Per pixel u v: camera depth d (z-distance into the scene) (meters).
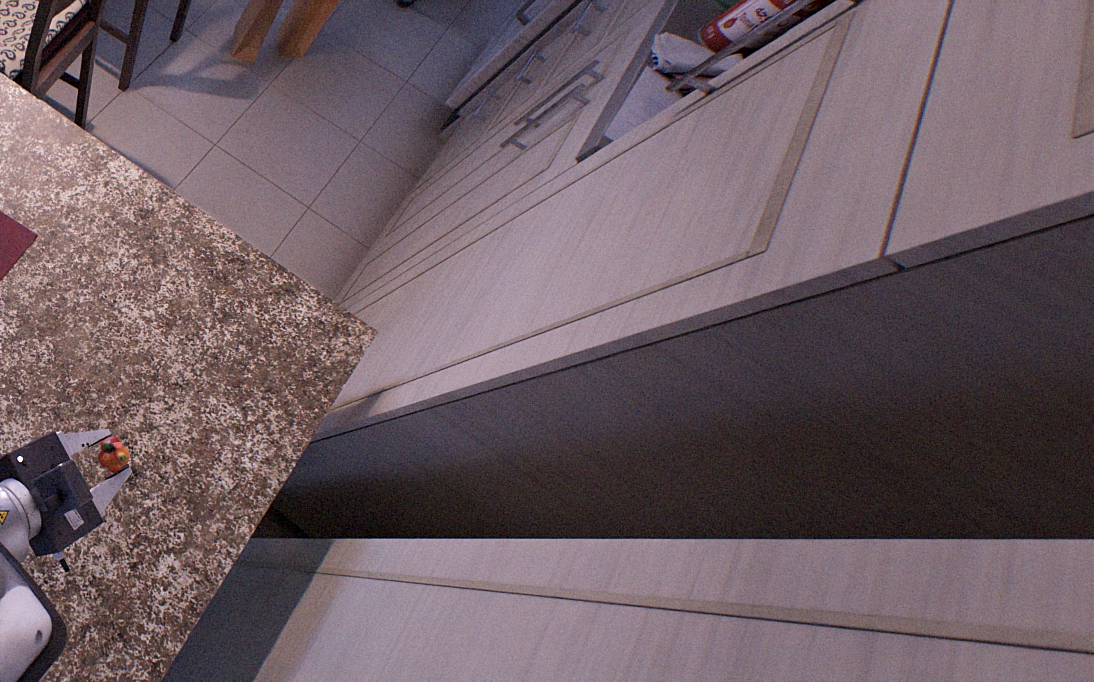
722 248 0.516
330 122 2.044
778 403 0.496
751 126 0.602
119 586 0.738
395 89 2.119
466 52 2.213
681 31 0.974
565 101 1.149
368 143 2.020
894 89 0.477
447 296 0.970
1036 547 0.301
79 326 0.861
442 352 0.841
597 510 0.726
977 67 0.426
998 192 0.354
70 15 1.453
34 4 1.484
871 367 0.435
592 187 0.805
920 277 0.382
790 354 0.463
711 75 0.910
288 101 2.062
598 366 0.581
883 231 0.400
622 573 0.478
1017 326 0.369
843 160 0.471
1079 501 0.413
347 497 1.142
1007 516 0.448
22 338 0.848
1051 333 0.362
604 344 0.561
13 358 0.836
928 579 0.326
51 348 0.846
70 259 0.900
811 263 0.429
